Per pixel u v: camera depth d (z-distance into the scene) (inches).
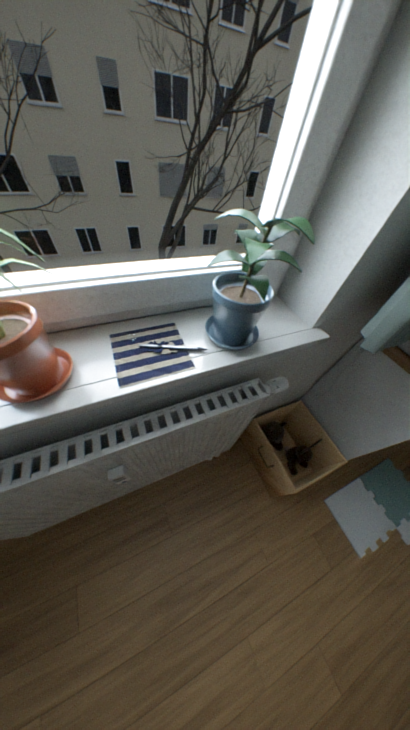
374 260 16.33
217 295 14.38
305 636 30.14
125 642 28.06
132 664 26.93
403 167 11.84
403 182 12.03
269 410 43.25
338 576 34.88
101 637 28.09
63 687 25.13
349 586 34.19
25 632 27.55
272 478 38.54
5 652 26.26
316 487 43.63
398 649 30.08
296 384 35.85
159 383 14.93
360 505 41.93
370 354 29.48
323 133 12.71
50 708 24.04
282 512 40.12
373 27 9.77
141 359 16.09
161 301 17.91
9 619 28.11
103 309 16.30
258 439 39.85
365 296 20.54
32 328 10.43
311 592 33.28
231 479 42.91
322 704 26.34
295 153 13.59
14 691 24.47
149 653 27.68
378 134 12.44
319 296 19.45
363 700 26.81
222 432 26.57
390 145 12.08
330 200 16.20
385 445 30.75
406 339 18.77
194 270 17.49
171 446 22.87
